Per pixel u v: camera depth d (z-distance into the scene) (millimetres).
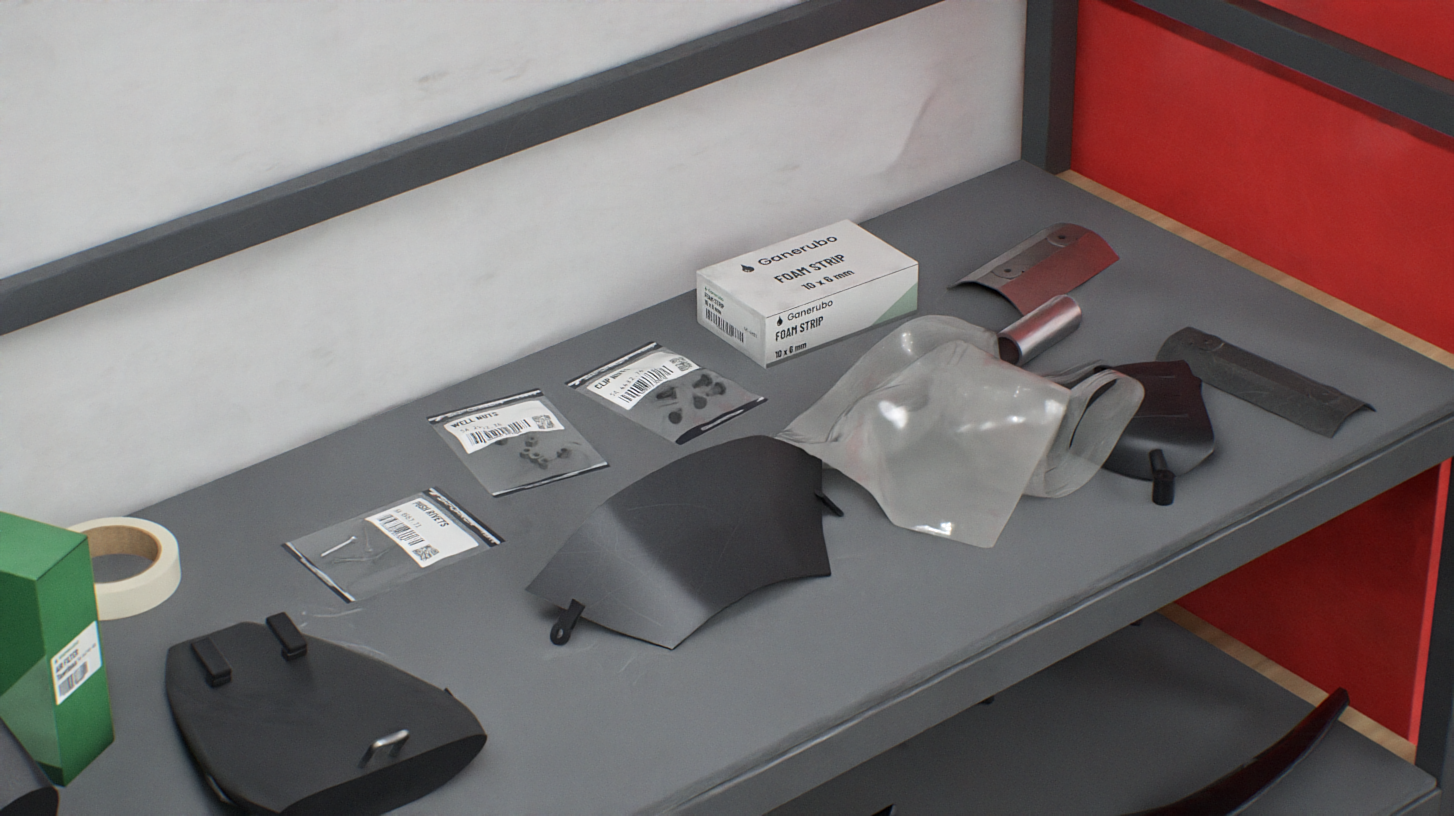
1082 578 2415
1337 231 2844
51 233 2388
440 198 2618
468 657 2334
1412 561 2908
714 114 2780
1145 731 2921
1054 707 2954
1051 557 2440
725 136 2799
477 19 2570
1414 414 2616
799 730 2255
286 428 2608
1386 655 2975
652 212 2778
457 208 2634
